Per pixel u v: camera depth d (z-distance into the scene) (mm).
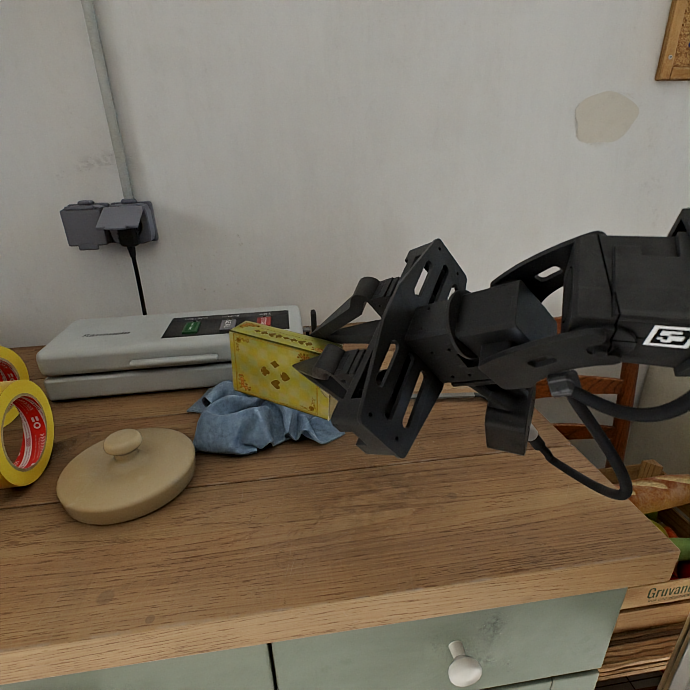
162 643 326
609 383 984
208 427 501
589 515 407
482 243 880
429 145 793
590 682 472
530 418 296
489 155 814
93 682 364
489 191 841
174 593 345
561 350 193
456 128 788
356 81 737
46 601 341
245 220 800
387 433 237
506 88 773
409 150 792
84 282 804
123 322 689
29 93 682
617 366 1047
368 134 772
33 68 671
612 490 260
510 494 435
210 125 733
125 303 829
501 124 796
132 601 339
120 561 374
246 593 343
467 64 750
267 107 734
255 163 765
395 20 711
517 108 789
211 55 695
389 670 414
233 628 331
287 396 362
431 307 260
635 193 883
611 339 181
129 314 838
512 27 738
